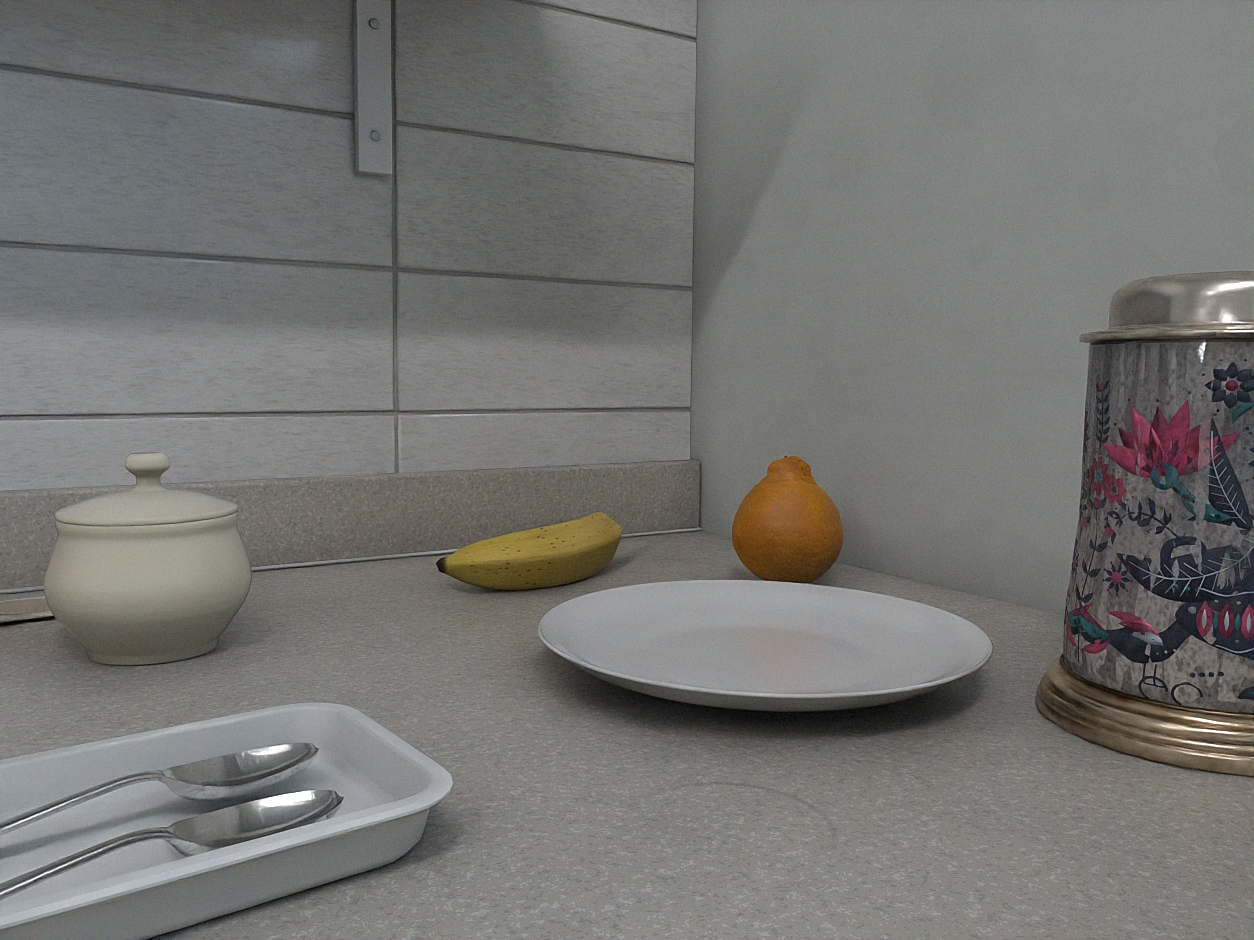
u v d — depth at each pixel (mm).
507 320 767
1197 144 493
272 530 669
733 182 803
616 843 284
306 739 335
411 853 277
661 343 843
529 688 423
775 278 765
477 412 762
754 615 520
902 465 665
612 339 817
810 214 729
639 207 820
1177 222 503
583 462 813
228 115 650
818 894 257
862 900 254
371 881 261
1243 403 337
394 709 395
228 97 650
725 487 829
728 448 824
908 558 664
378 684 426
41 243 601
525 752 352
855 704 365
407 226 719
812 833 292
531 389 782
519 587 608
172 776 295
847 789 323
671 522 841
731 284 811
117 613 431
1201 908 252
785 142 749
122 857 266
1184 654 348
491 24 739
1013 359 588
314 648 481
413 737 365
